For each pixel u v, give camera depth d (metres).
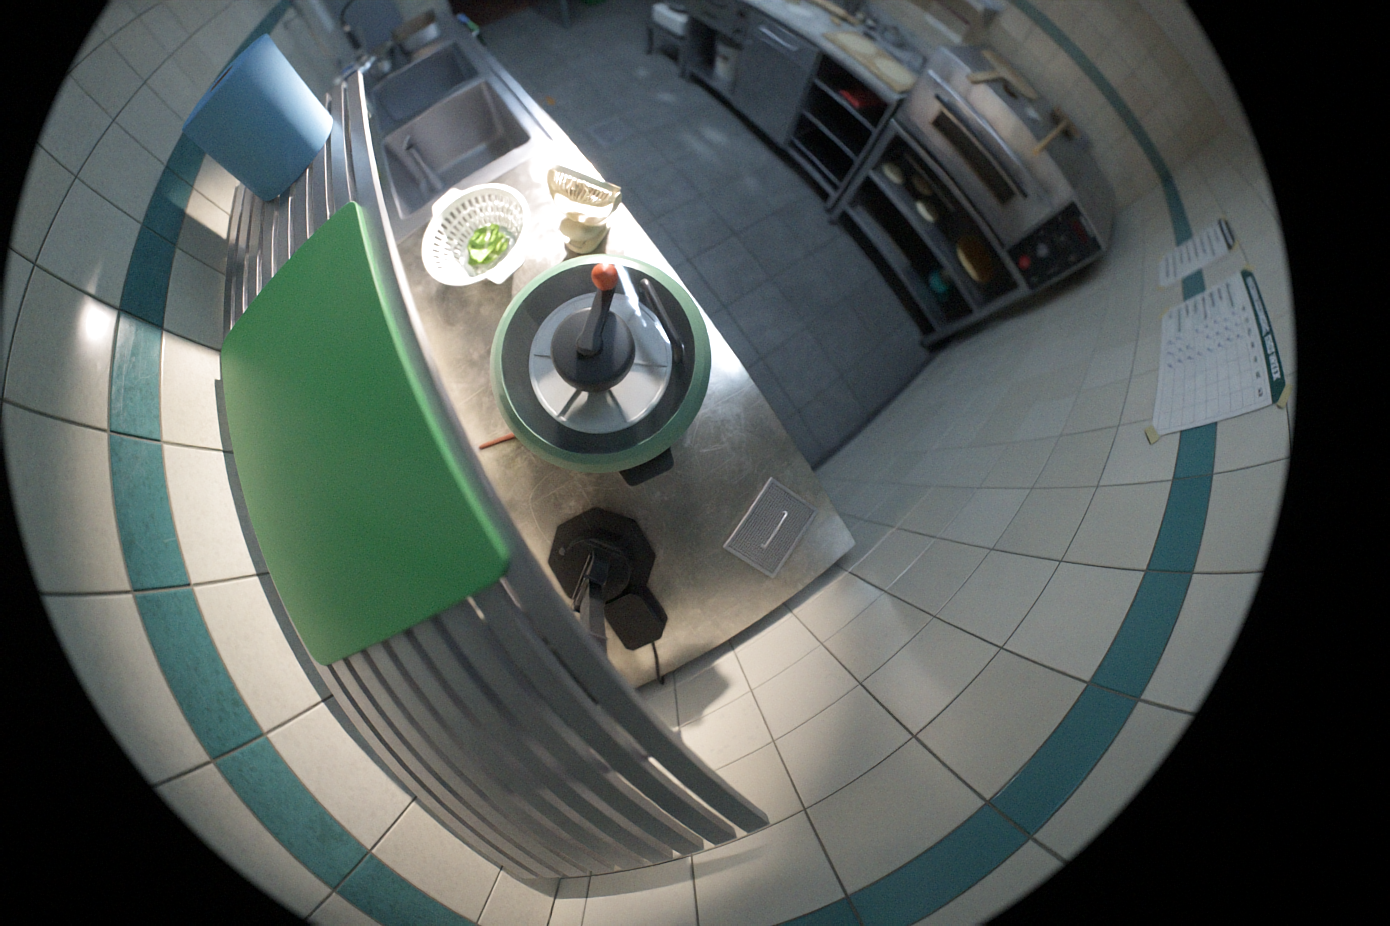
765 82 1.577
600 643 0.328
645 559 0.672
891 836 0.090
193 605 0.103
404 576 0.211
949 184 1.044
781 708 0.394
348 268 0.272
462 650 0.220
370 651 0.202
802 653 0.501
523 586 0.222
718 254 1.825
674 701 0.552
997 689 0.173
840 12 1.130
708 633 0.639
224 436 0.243
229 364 0.254
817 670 0.434
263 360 0.253
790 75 1.406
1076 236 0.599
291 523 0.216
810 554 0.672
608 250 0.836
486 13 2.654
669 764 0.182
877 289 1.776
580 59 2.279
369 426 0.237
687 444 0.733
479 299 0.815
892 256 1.604
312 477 0.227
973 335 1.365
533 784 0.176
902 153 1.418
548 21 2.495
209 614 0.116
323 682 0.192
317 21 0.891
